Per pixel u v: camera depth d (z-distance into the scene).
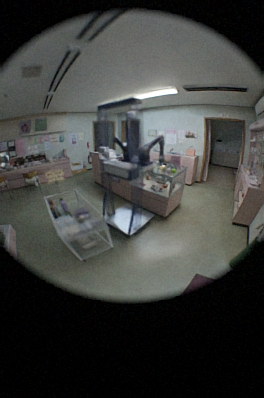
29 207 1.738
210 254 0.747
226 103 1.941
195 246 1.002
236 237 0.813
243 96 1.162
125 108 4.110
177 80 1.413
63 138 3.806
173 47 0.594
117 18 0.257
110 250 1.122
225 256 0.590
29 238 0.910
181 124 3.266
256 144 1.600
